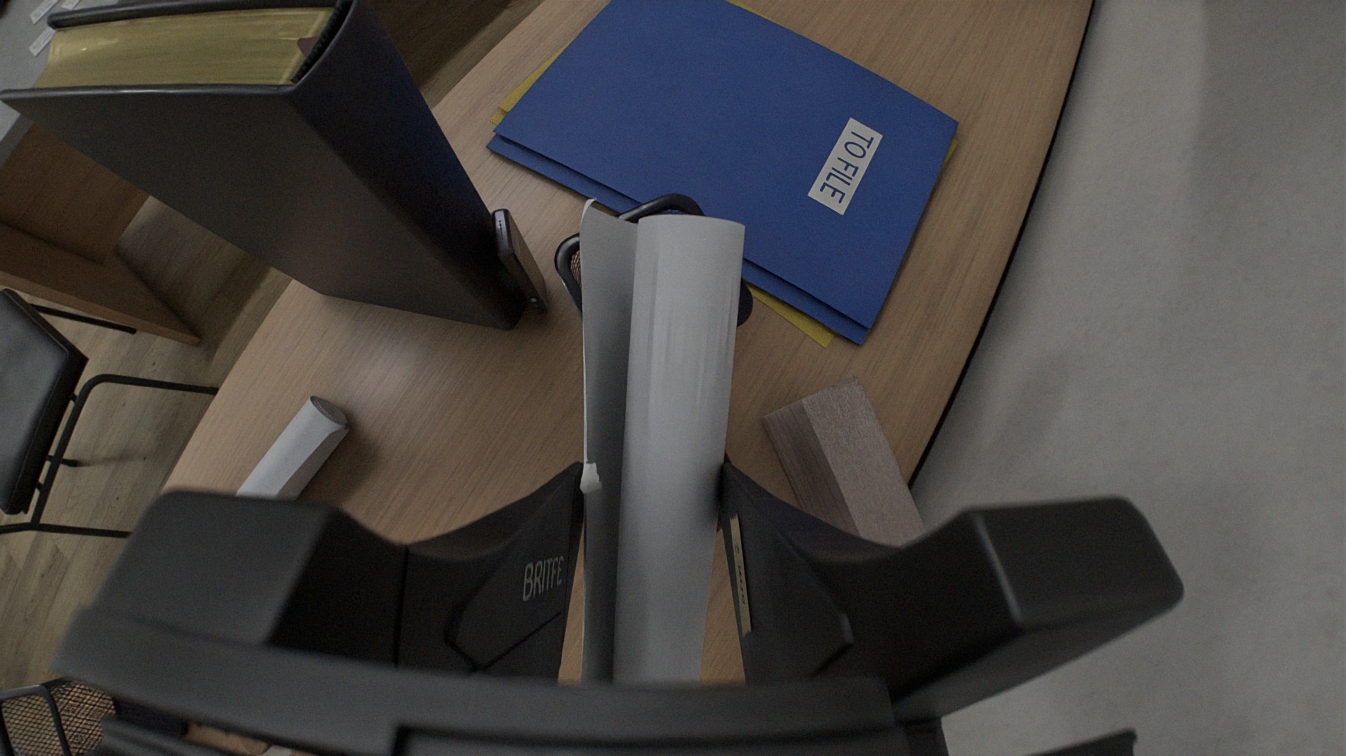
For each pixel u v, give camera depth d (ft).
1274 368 0.417
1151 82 0.944
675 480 0.440
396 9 4.622
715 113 1.176
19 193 2.417
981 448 0.971
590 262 0.430
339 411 1.022
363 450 1.020
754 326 1.126
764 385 1.104
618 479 0.528
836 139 1.187
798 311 1.137
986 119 1.292
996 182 1.252
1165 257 0.689
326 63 0.342
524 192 1.148
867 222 1.150
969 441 1.032
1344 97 0.402
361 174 0.461
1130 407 0.629
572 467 0.441
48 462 3.496
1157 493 0.510
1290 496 0.342
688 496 0.445
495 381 1.067
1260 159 0.538
